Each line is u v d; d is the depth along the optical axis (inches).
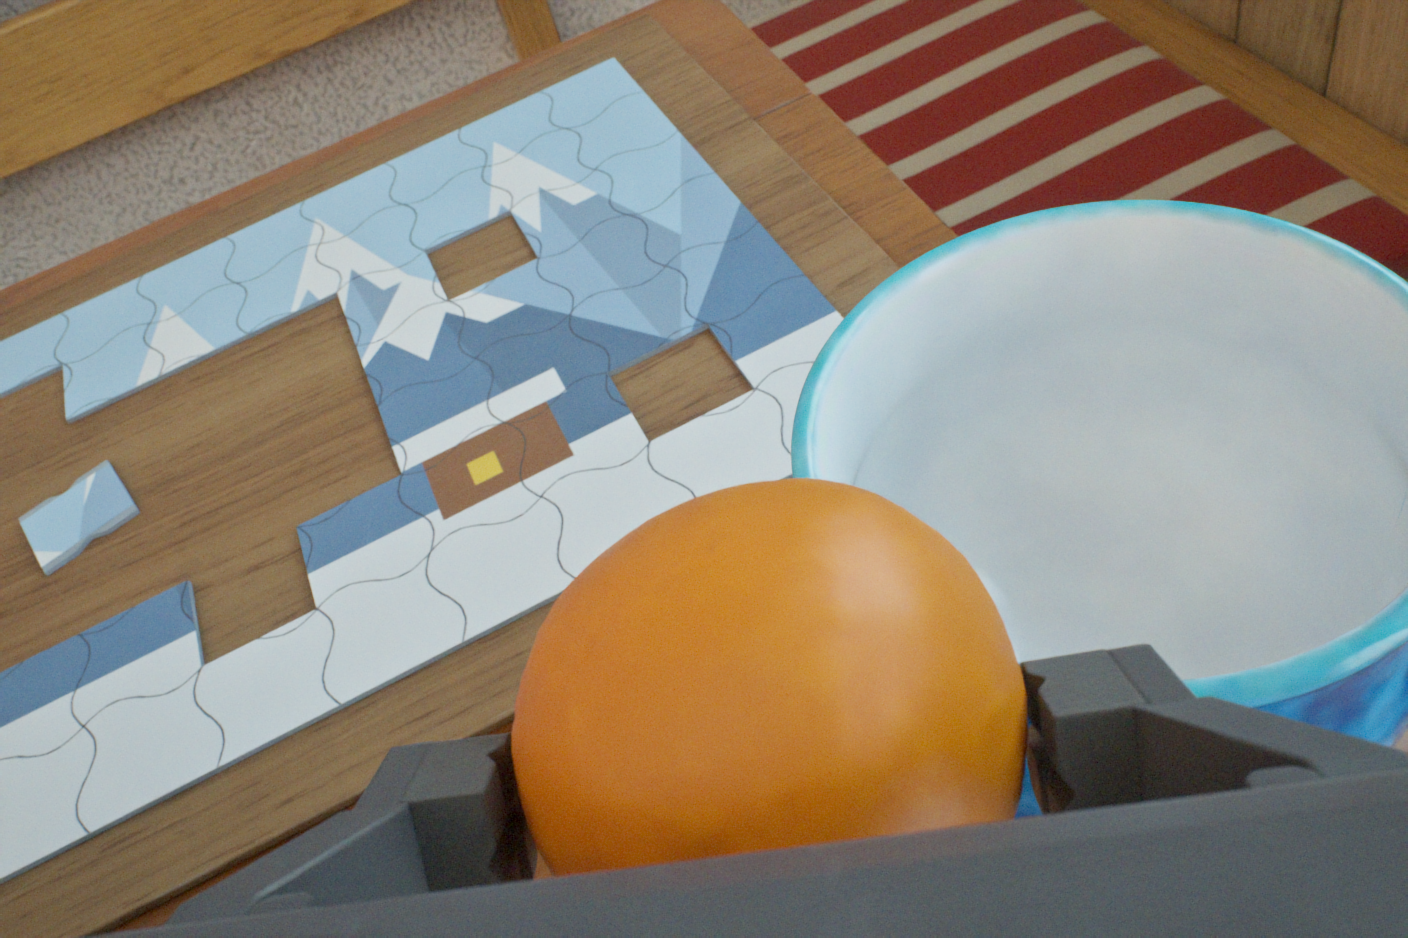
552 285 18.11
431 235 19.79
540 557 14.63
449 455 16.21
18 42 34.27
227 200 22.72
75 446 18.56
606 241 18.50
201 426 18.11
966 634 4.68
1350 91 33.39
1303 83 35.00
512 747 5.27
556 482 15.39
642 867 3.58
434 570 14.91
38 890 13.36
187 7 35.31
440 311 18.37
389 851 4.84
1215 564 9.43
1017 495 10.06
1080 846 3.24
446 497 15.70
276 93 39.88
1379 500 8.25
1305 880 2.96
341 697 13.97
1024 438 9.99
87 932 12.86
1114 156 32.48
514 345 17.40
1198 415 9.47
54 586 16.58
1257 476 9.30
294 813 13.19
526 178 20.21
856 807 4.30
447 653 14.09
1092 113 33.87
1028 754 5.45
